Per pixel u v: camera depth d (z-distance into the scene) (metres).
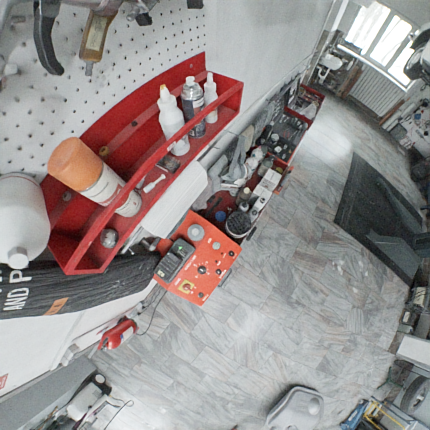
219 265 0.879
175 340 1.487
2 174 0.120
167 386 1.269
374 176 2.170
